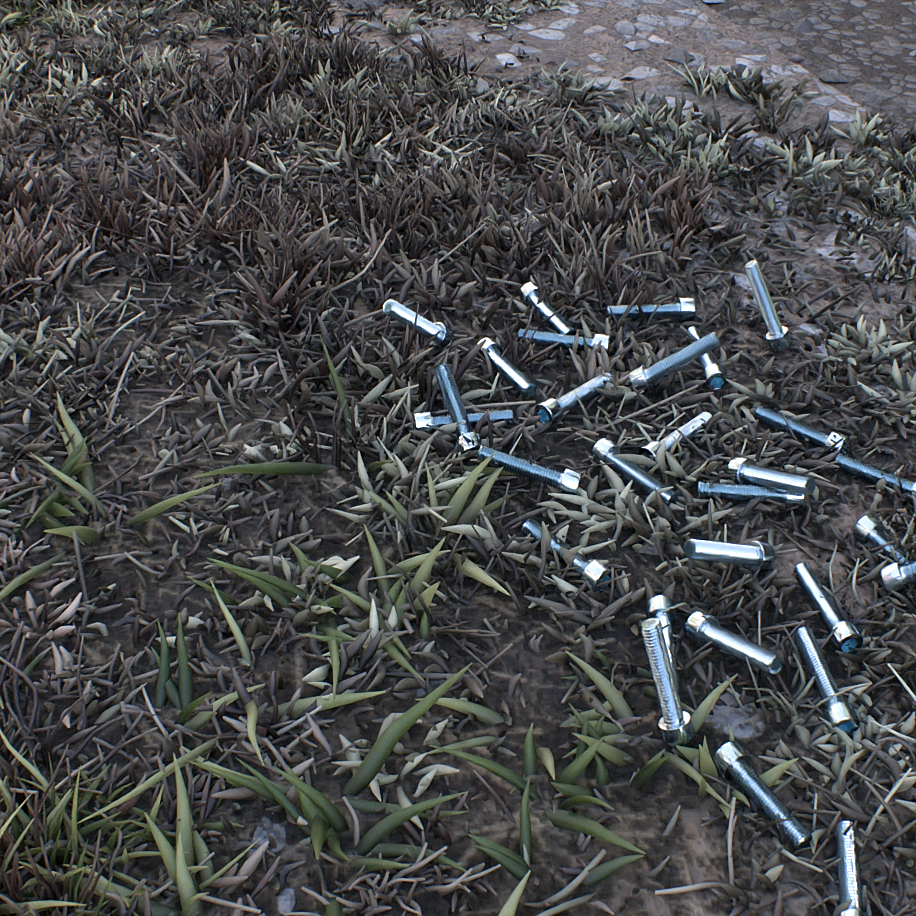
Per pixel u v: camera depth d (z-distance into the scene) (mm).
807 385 562
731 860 377
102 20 864
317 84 779
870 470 513
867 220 672
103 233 649
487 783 402
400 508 494
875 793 388
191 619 453
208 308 605
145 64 807
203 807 392
